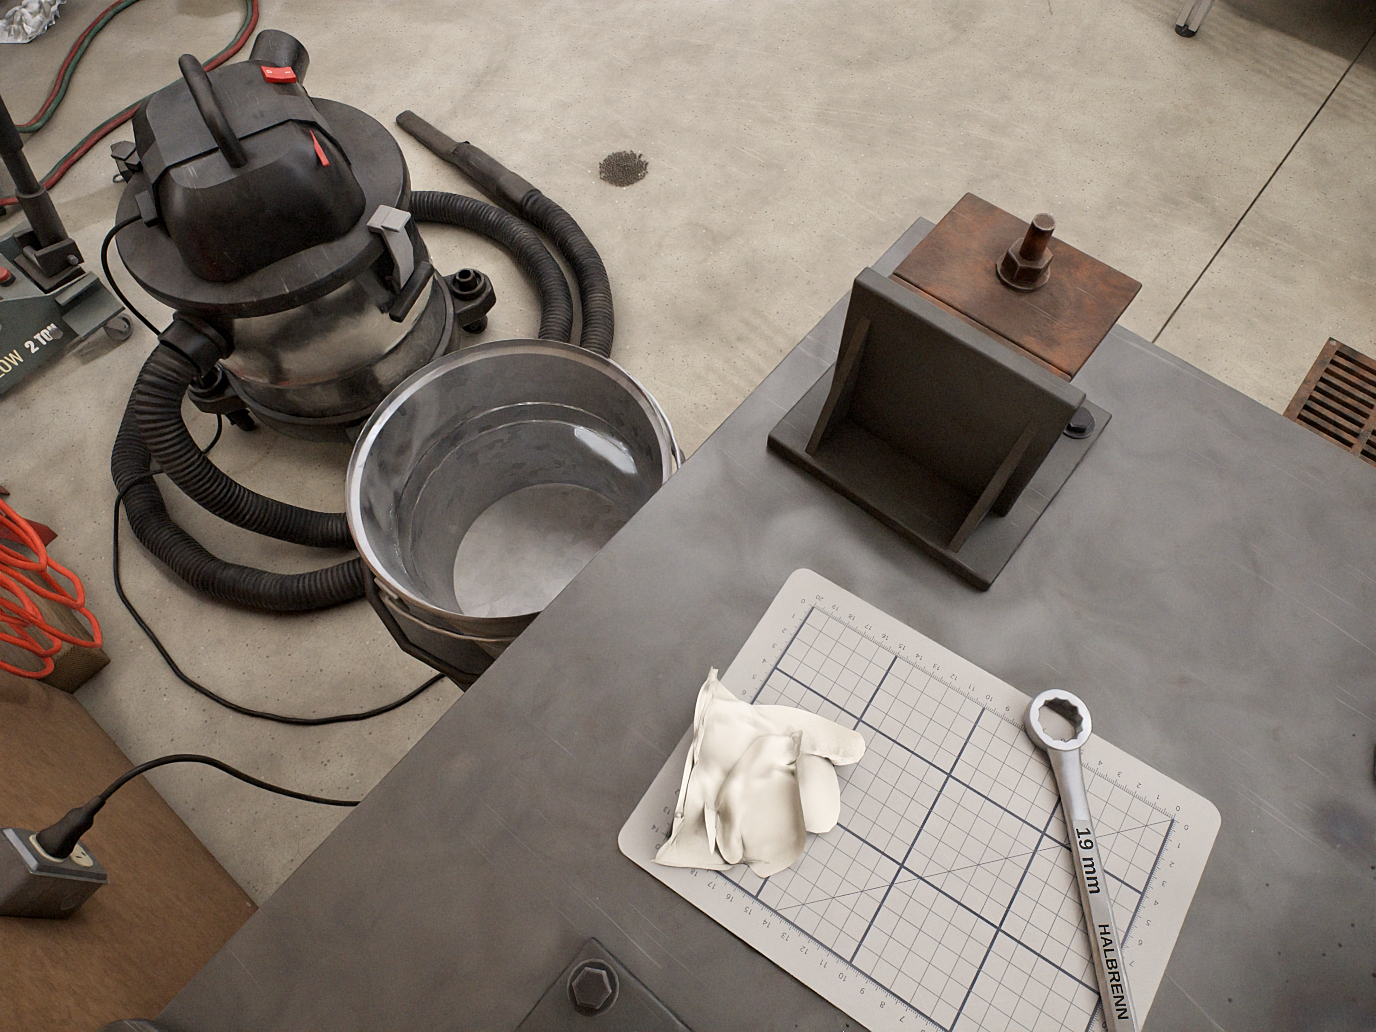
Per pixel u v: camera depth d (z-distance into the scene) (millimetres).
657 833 418
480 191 1800
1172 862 407
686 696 451
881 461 497
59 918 761
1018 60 1955
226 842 1230
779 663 455
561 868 414
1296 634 458
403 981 393
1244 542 483
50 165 1868
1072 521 491
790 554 485
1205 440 513
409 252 1231
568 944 399
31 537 1085
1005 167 1802
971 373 411
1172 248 1695
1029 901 401
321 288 1144
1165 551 482
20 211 1807
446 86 1952
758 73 1949
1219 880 405
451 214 1717
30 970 668
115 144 1764
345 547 1411
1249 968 388
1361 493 495
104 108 1949
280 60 1197
